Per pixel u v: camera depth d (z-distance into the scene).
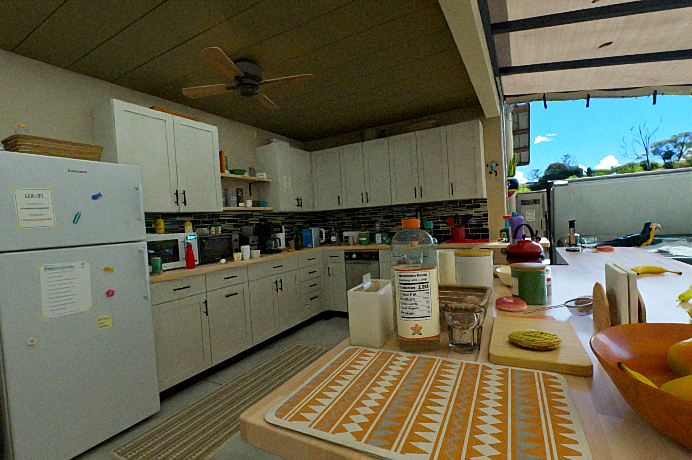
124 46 2.073
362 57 2.413
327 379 0.583
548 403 0.467
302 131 4.244
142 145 2.445
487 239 3.520
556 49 2.524
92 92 2.442
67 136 2.296
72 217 1.731
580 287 1.169
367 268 3.763
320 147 4.681
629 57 2.504
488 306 1.005
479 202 3.660
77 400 1.715
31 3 1.634
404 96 3.240
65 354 1.680
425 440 0.407
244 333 2.904
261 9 1.807
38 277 1.598
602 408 0.459
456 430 0.422
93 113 2.415
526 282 0.987
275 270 3.286
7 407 1.502
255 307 3.035
